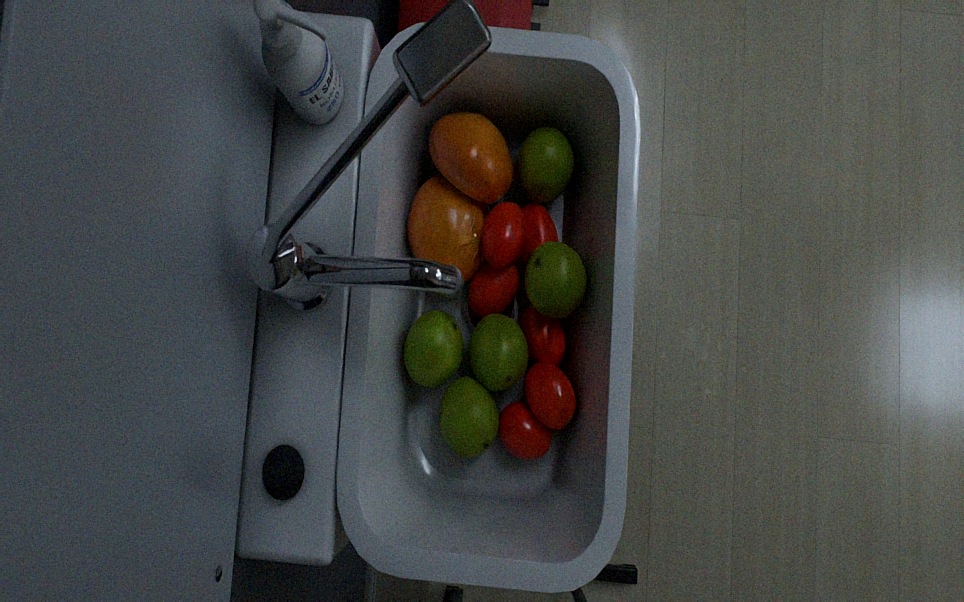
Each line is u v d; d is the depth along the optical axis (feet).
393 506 2.218
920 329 4.898
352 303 2.111
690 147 5.022
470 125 2.307
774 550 4.753
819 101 5.056
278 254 1.731
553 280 2.229
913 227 4.967
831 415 4.840
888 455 4.814
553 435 2.492
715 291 4.922
